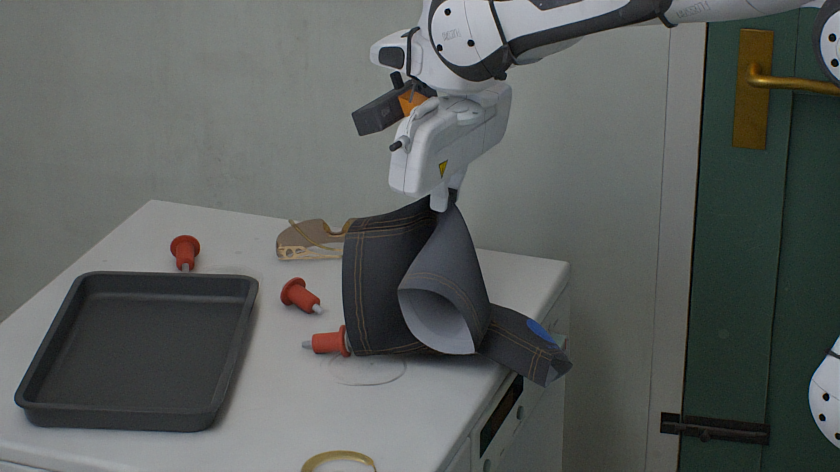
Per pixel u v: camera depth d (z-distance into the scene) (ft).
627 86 7.788
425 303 6.479
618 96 7.816
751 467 8.407
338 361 6.584
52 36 8.336
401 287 6.277
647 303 8.187
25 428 6.162
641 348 8.287
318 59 8.073
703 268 8.053
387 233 6.394
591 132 7.913
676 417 8.385
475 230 8.238
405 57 6.146
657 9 5.286
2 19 8.360
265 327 6.817
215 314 6.882
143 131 8.428
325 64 8.075
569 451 8.599
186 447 6.057
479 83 6.088
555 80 7.854
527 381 6.920
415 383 6.441
